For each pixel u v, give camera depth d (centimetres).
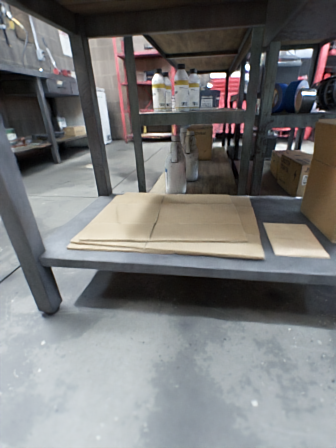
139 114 95.2
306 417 44.7
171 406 47.0
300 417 44.7
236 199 89.4
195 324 64.5
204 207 81.1
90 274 85.5
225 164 182.1
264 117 89.6
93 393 49.5
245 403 47.1
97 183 100.2
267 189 122.5
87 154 318.4
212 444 41.5
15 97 278.3
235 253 56.8
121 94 377.1
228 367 53.7
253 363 54.3
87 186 184.5
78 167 247.1
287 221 75.1
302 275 52.3
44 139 271.1
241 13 71.2
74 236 70.2
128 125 437.7
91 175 215.2
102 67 400.3
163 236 63.6
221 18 72.3
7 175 50.5
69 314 69.0
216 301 71.9
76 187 182.9
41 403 48.1
